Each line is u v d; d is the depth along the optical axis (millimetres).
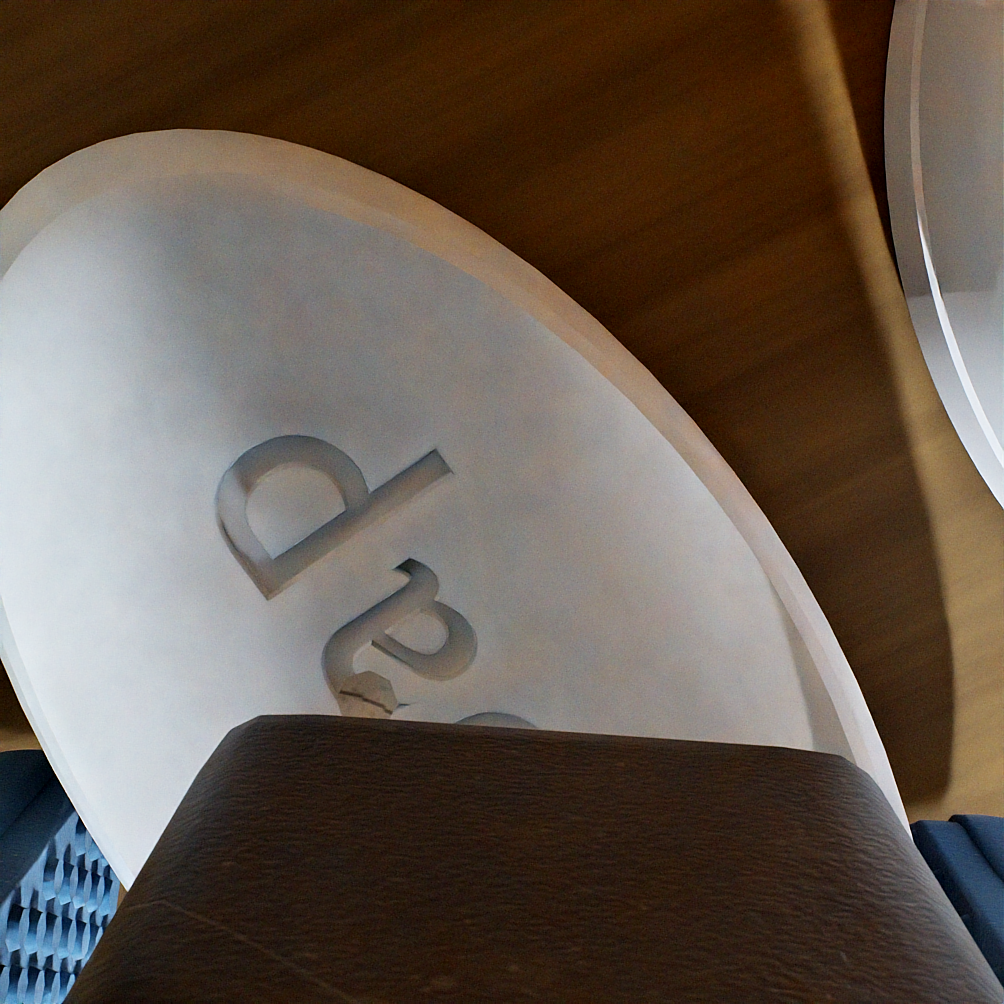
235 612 118
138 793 120
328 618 118
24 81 139
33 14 139
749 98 140
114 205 108
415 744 61
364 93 139
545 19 139
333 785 56
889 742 146
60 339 111
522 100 140
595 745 63
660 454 117
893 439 143
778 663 119
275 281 112
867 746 119
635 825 55
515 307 114
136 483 115
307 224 111
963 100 114
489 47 139
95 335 111
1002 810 147
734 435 143
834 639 122
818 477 143
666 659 119
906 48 130
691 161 140
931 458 143
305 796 55
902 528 144
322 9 139
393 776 58
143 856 121
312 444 117
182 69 139
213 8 139
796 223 141
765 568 119
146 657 118
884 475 143
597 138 140
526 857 51
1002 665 145
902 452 143
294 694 119
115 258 109
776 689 119
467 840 52
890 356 142
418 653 120
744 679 119
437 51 139
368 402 115
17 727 146
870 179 140
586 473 117
